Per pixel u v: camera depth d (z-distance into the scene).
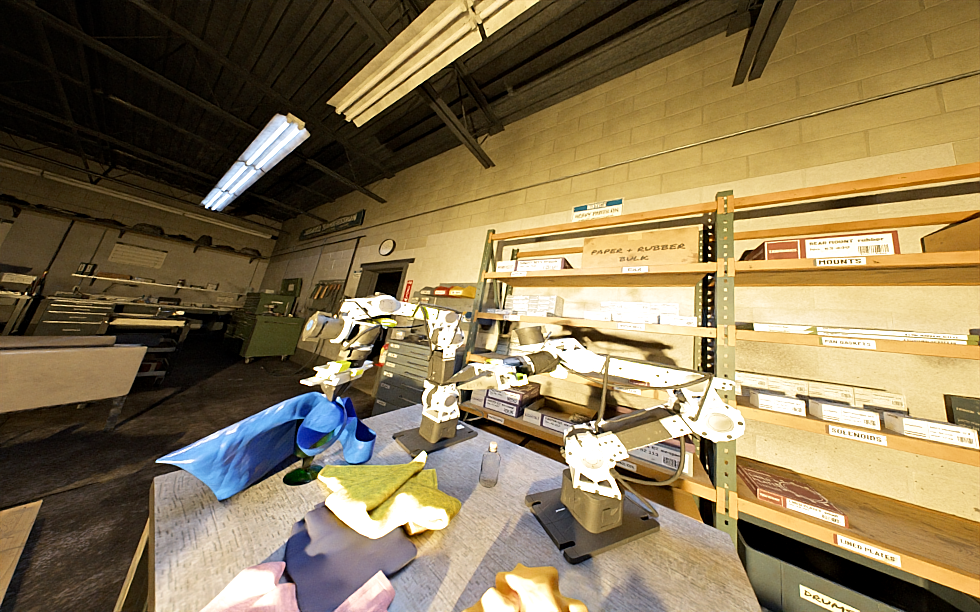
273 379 2.855
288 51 2.008
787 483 0.858
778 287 1.182
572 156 2.001
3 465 1.150
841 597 0.686
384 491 0.398
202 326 5.120
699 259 1.364
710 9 1.527
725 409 0.390
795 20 1.412
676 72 1.710
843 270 0.892
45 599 0.682
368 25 1.369
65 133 3.373
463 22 1.162
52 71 1.923
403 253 2.962
